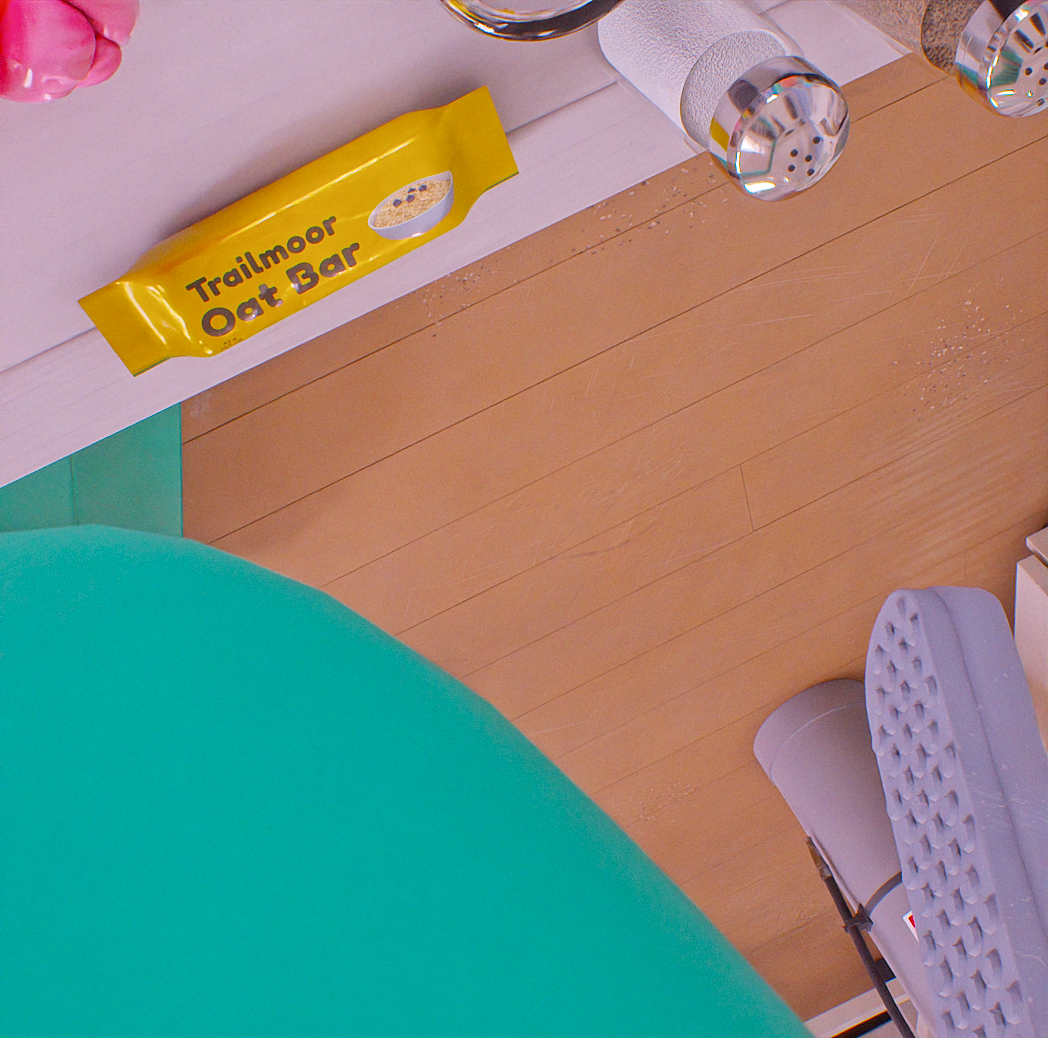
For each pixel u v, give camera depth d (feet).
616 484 5.489
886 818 6.586
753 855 8.160
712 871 8.095
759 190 1.112
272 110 1.202
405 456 4.952
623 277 4.781
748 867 8.242
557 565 5.685
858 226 5.049
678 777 7.216
